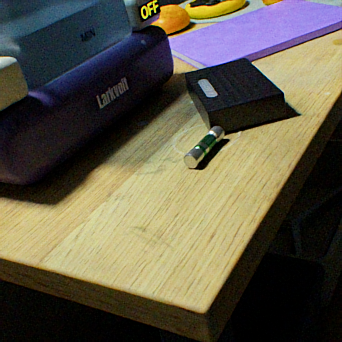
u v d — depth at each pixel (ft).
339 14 2.097
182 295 0.888
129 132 1.584
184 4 3.168
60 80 1.402
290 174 1.171
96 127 1.489
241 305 3.534
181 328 0.907
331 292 3.386
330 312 3.341
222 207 1.103
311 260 3.104
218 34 2.234
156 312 0.921
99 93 1.480
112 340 2.953
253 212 1.062
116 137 1.571
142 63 1.653
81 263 1.034
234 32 2.207
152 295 0.906
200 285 0.900
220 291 0.885
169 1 3.116
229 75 1.618
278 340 3.211
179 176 1.266
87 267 1.018
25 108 1.275
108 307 1.003
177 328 0.914
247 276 0.990
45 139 1.312
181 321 0.895
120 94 1.567
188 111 1.632
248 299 3.520
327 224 4.117
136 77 1.631
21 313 2.998
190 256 0.978
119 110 1.577
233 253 0.958
